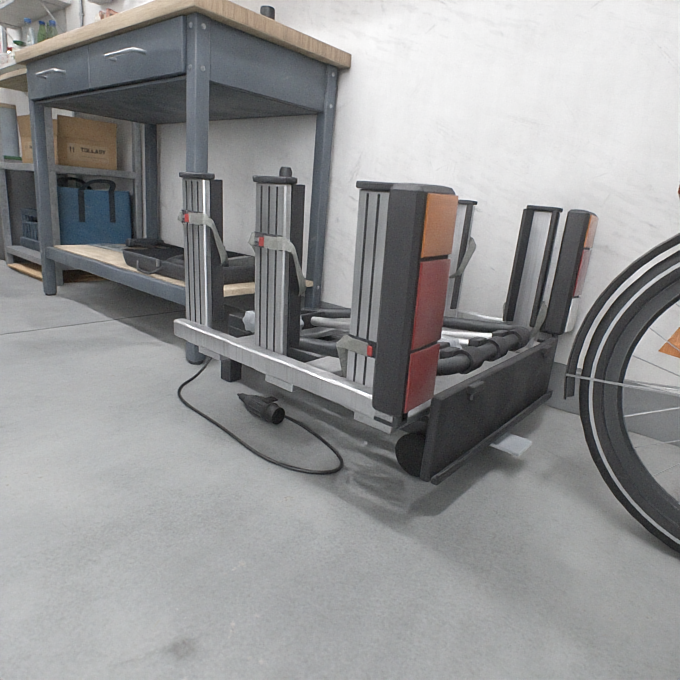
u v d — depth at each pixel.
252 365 0.828
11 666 0.472
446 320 1.174
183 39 1.134
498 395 0.868
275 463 0.878
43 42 1.570
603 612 0.603
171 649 0.507
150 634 0.522
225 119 1.809
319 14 1.525
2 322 1.568
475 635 0.556
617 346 0.761
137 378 1.214
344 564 0.652
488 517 0.779
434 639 0.547
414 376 0.601
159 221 2.310
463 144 1.297
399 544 0.700
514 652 0.538
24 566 0.597
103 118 2.499
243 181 1.882
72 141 2.136
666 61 0.986
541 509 0.812
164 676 0.478
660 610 0.613
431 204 0.534
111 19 1.285
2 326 1.527
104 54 1.364
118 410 1.035
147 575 0.603
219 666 0.494
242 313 1.348
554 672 0.517
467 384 0.753
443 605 0.596
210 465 0.860
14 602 0.545
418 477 0.880
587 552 0.713
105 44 1.352
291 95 1.374
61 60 1.539
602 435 0.766
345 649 0.526
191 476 0.822
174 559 0.633
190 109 1.168
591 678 0.513
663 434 1.103
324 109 1.482
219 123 1.918
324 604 0.583
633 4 1.005
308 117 1.623
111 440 0.912
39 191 1.851
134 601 0.562
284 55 1.322
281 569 0.633
